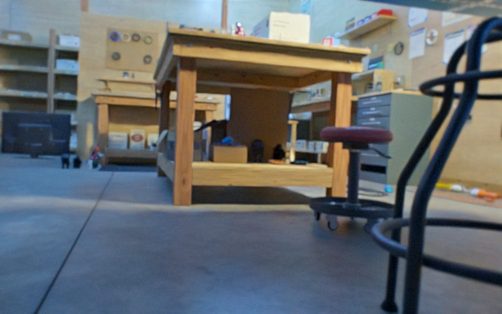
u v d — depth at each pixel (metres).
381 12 4.600
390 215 1.654
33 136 5.318
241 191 2.875
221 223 1.748
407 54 4.380
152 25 5.200
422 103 3.933
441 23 3.922
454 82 0.624
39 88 6.797
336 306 0.911
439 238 1.657
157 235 1.485
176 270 1.104
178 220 1.770
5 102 6.686
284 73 3.013
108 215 1.813
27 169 3.819
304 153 6.410
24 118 5.351
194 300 0.906
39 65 6.784
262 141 2.816
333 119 2.388
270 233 1.600
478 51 0.614
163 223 1.696
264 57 2.191
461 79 0.611
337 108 2.359
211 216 1.896
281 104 2.827
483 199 2.971
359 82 5.288
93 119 5.061
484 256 1.411
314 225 1.796
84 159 5.053
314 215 1.904
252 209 2.140
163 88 3.458
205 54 2.108
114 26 5.081
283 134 2.854
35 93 6.367
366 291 1.013
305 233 1.629
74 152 6.977
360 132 1.642
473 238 1.690
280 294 0.965
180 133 2.129
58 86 6.839
